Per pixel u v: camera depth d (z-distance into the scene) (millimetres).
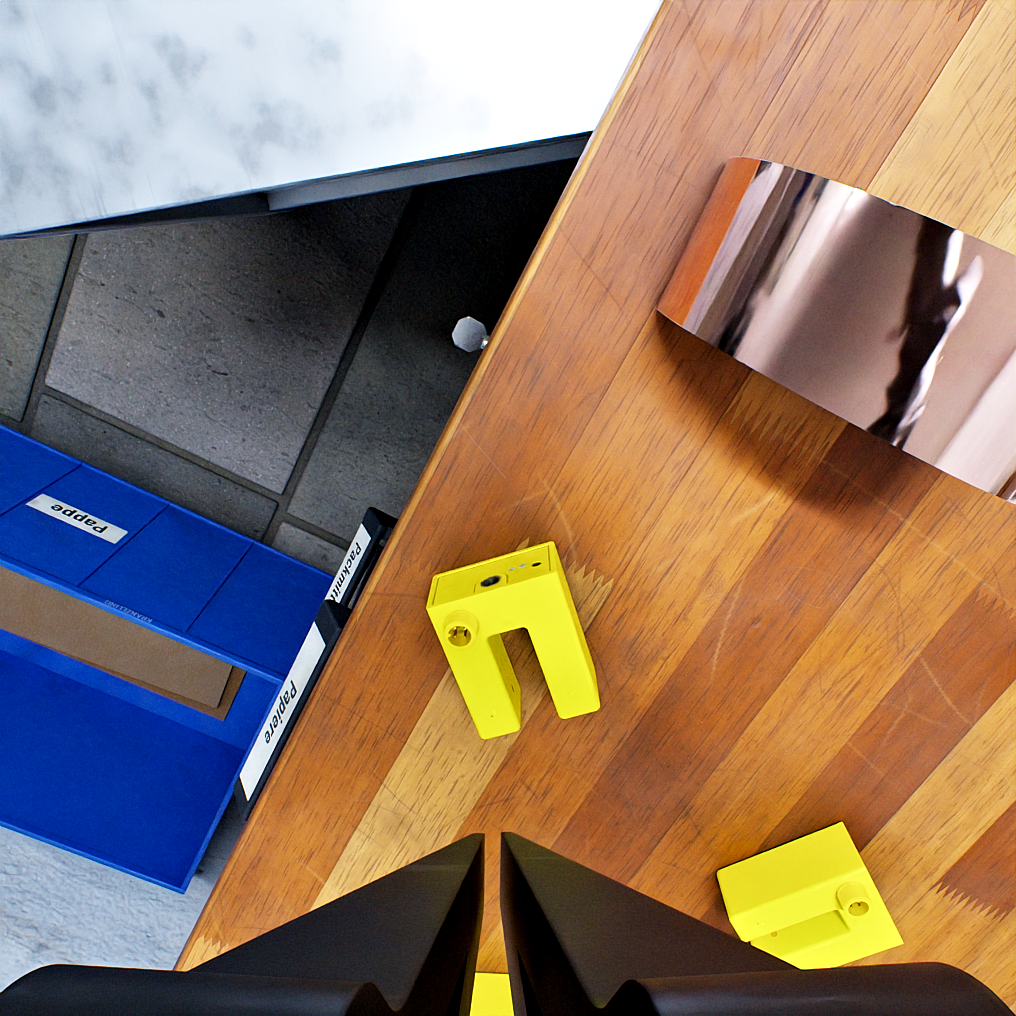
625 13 397
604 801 362
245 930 396
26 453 1138
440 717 347
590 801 362
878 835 367
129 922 1121
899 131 259
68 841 1092
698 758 353
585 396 293
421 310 1106
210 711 1342
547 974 74
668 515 310
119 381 1150
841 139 260
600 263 275
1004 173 263
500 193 1048
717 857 373
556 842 372
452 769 357
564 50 404
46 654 1316
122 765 1238
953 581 318
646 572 319
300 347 1127
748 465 302
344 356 1137
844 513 308
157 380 1149
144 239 1077
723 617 326
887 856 371
